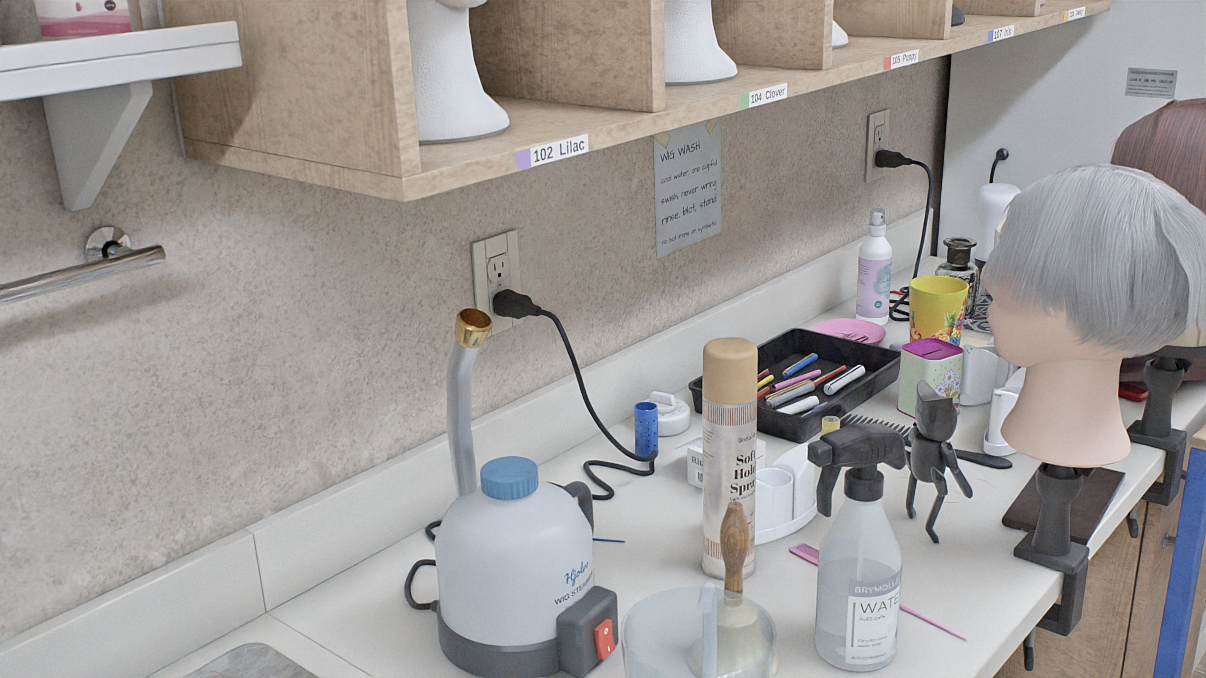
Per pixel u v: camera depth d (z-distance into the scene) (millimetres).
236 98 912
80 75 752
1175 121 1257
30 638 961
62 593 994
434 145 912
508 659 1017
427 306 1248
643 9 987
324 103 840
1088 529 1217
